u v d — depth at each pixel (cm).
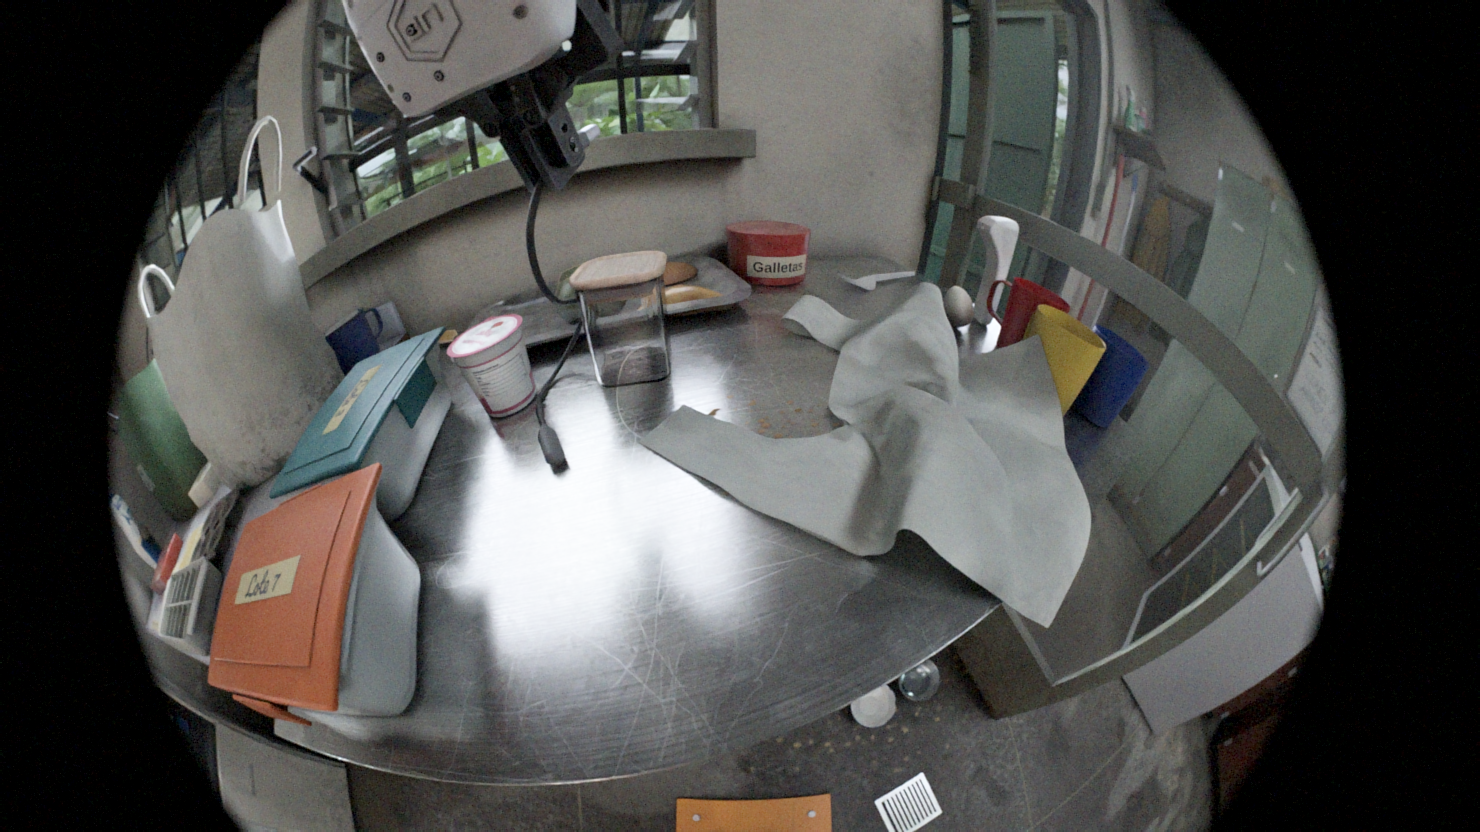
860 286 45.0
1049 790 38.8
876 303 42.2
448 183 28.4
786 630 14.8
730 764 65.1
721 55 31.0
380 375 19.5
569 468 22.2
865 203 54.3
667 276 44.8
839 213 54.7
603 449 23.4
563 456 22.0
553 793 54.8
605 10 6.1
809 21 27.8
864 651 13.8
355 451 13.4
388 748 7.8
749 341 33.8
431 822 35.8
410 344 23.1
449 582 15.7
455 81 5.7
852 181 50.6
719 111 37.7
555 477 21.6
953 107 95.3
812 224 55.0
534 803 51.4
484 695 11.6
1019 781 45.6
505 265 43.3
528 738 10.5
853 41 30.9
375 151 26.0
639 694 12.6
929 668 76.9
